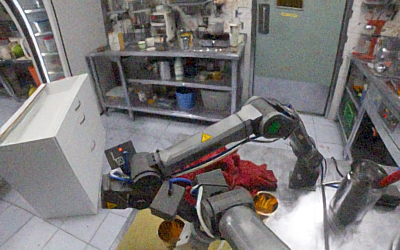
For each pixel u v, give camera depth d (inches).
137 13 86.31
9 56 109.63
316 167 24.70
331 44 82.75
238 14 87.03
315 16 78.67
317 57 88.25
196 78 89.22
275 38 90.04
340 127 93.95
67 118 53.69
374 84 54.23
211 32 79.62
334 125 95.52
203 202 12.55
